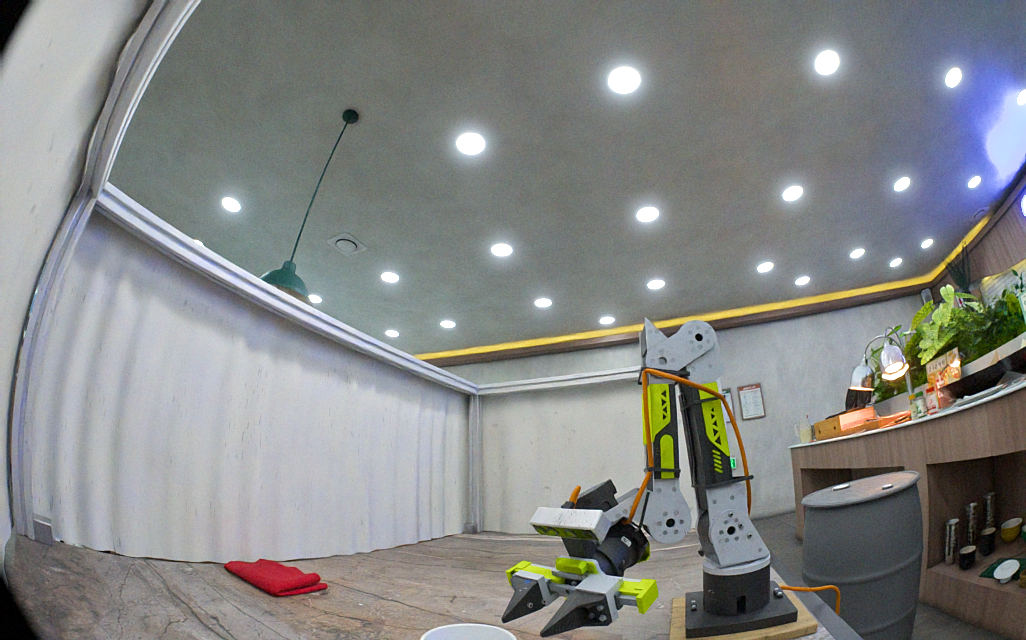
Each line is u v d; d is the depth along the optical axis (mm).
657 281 3803
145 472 326
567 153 2202
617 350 5151
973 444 642
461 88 1713
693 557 706
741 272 3646
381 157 2107
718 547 366
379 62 1484
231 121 1550
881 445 1339
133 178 1590
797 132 1891
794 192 2432
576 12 1334
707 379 459
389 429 993
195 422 456
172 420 410
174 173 1741
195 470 427
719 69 1569
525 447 1349
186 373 459
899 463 1149
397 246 3049
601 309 4431
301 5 1064
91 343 271
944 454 813
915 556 567
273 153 1887
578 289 3935
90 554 139
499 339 5279
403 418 1074
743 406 4301
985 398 604
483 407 1473
